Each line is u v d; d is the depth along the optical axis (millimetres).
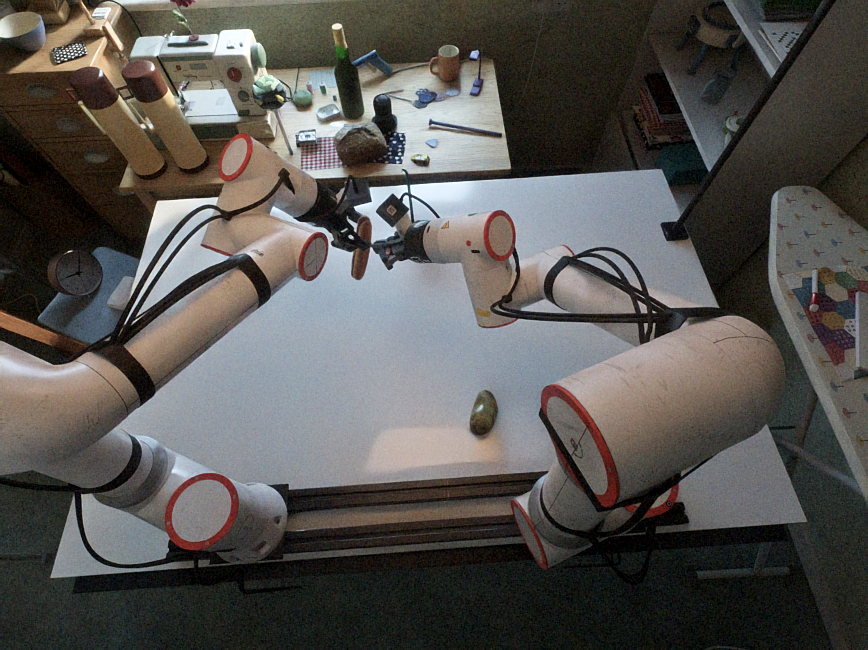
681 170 1809
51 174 2143
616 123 2086
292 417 1082
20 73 1489
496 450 1036
